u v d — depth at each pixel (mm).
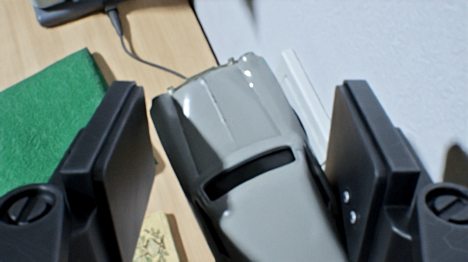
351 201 88
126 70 442
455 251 57
